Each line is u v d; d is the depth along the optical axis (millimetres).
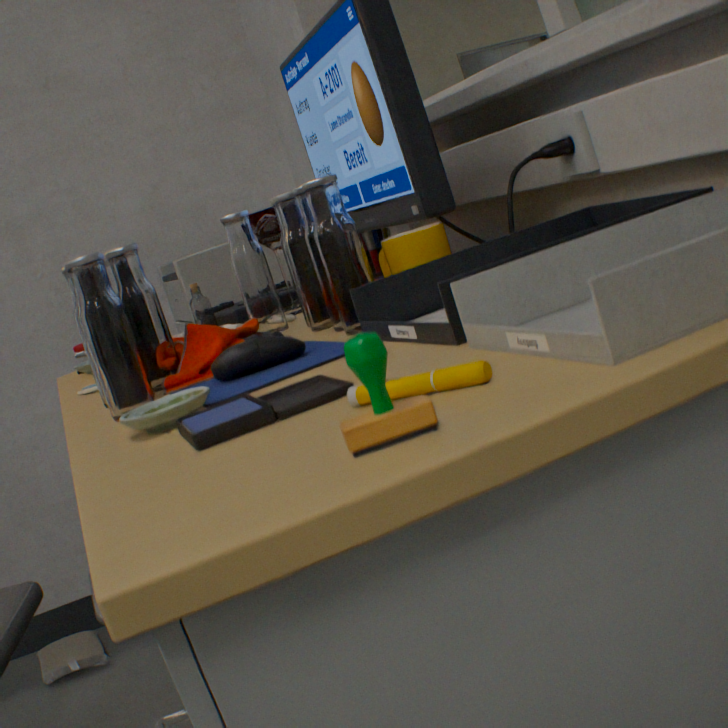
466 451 582
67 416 1379
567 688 634
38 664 2597
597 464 630
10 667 2631
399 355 984
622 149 1229
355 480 596
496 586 613
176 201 2768
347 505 560
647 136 1168
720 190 965
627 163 1230
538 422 594
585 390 626
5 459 2663
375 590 589
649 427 640
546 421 595
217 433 834
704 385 628
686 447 650
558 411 599
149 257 2755
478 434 608
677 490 650
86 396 1558
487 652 614
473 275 894
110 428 1129
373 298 1163
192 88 2762
